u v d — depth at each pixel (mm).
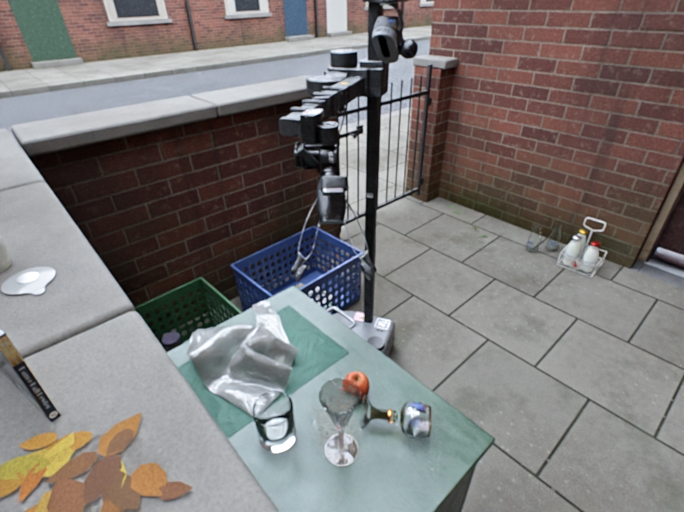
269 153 1939
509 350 1814
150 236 1704
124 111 1572
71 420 428
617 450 1415
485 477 1346
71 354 507
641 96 1969
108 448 397
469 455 818
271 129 1893
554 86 2241
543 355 1785
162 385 464
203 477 375
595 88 2100
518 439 1457
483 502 1281
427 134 2830
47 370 486
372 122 1272
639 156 2071
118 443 401
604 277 2251
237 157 1832
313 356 1047
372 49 1158
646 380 1661
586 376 1685
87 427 421
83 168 1435
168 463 387
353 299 2085
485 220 2830
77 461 386
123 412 435
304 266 816
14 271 665
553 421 1514
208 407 925
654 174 2052
